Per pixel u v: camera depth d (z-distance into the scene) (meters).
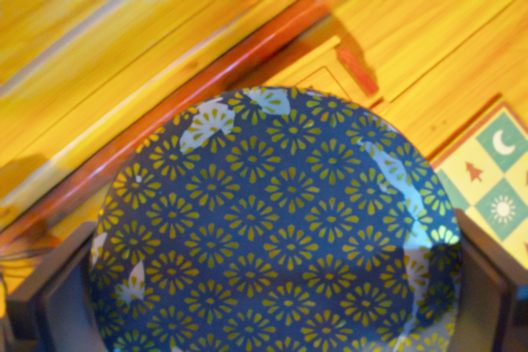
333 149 0.081
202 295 0.082
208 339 0.083
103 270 0.084
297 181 0.081
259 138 0.081
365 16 0.519
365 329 0.082
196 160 0.082
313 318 0.082
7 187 0.378
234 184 0.082
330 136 0.082
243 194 0.082
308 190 0.081
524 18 0.518
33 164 0.380
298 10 0.467
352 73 0.452
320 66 0.466
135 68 0.370
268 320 0.082
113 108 0.409
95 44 0.305
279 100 0.082
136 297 0.083
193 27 0.379
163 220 0.082
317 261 0.082
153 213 0.082
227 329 0.082
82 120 0.380
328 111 0.082
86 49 0.302
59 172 0.428
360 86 0.455
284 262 0.082
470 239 0.084
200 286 0.082
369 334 0.082
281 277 0.082
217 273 0.082
